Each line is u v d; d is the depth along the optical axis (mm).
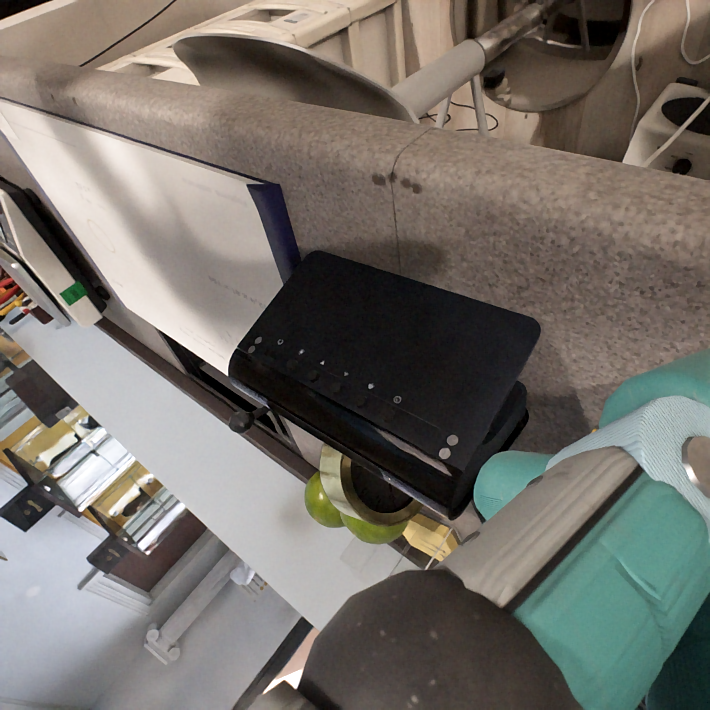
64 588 3491
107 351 955
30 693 3621
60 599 3501
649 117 812
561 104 1063
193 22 1149
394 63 1230
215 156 289
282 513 673
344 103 537
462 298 230
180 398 843
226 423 773
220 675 4342
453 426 198
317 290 268
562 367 222
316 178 242
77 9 950
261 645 4465
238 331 470
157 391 862
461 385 207
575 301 191
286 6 1050
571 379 223
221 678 4325
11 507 2582
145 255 496
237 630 4581
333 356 240
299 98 582
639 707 82
